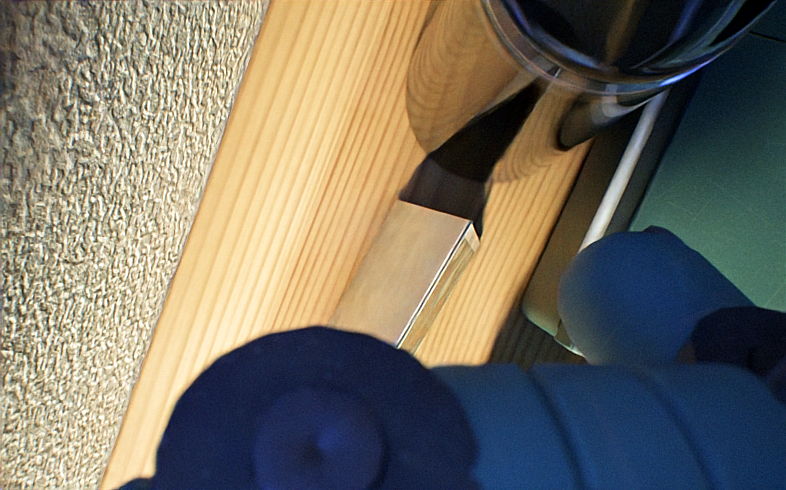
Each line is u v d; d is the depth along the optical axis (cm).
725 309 10.9
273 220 29.9
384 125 28.8
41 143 15.8
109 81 17.8
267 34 28.8
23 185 15.7
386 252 26.5
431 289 19.5
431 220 22.8
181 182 27.2
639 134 21.2
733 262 19.5
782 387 5.6
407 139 28.8
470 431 5.1
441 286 22.7
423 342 30.0
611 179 23.3
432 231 22.1
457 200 28.9
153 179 23.9
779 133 18.9
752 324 10.7
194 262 30.6
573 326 13.0
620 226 20.6
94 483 32.6
